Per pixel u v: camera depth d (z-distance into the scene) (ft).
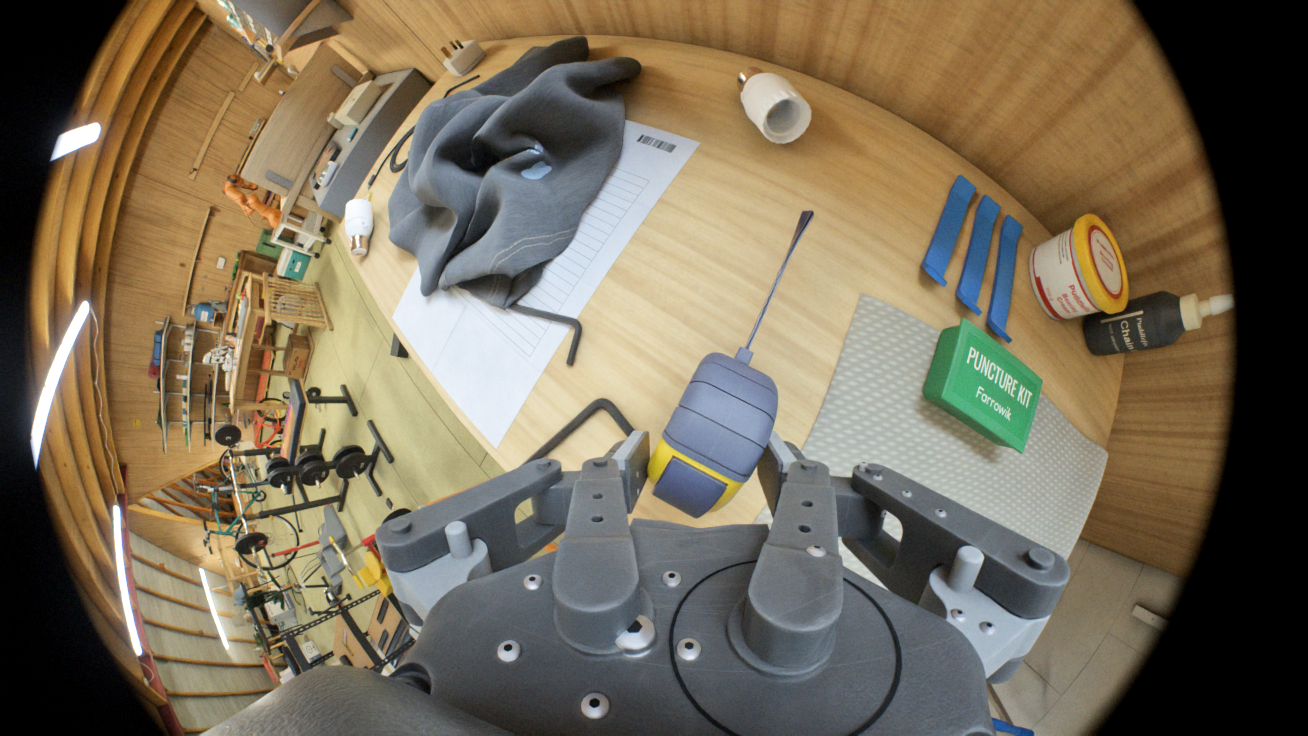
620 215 0.675
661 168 0.667
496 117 0.528
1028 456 0.318
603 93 0.735
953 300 0.440
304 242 6.569
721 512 0.524
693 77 0.692
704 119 0.659
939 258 0.449
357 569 4.820
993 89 0.252
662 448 0.344
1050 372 0.320
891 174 0.509
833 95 0.571
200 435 5.571
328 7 0.840
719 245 0.603
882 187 0.514
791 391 0.524
